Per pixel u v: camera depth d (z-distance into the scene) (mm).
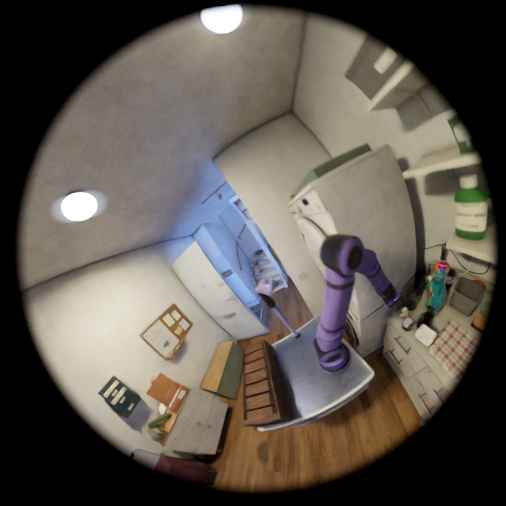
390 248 322
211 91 285
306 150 826
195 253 1560
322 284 1174
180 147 580
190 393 542
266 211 1047
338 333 281
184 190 1118
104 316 463
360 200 303
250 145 877
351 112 290
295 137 797
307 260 1123
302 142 804
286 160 886
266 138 837
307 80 271
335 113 388
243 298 3056
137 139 285
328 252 257
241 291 2997
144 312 943
